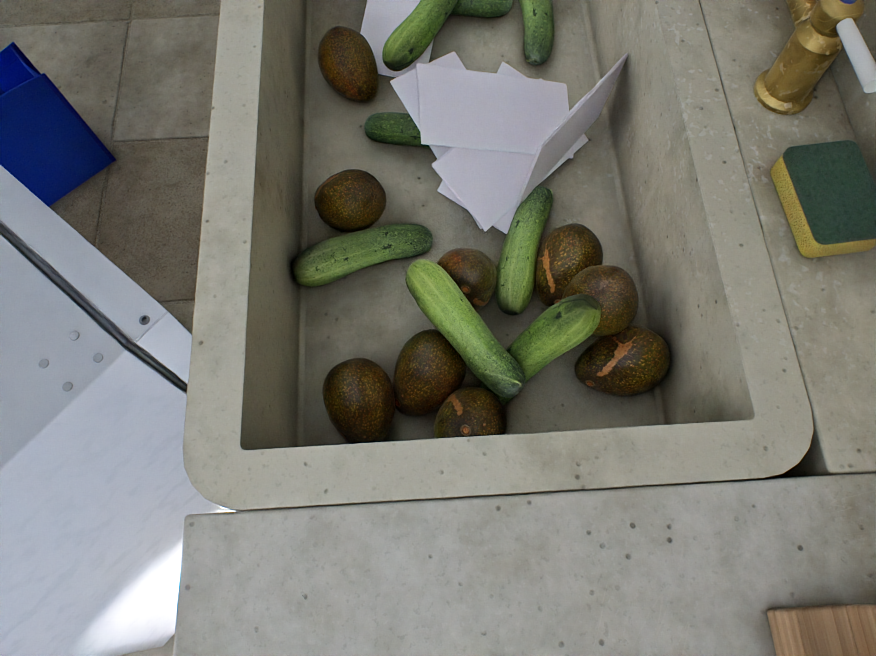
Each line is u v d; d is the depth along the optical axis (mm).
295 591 472
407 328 754
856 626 441
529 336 650
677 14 671
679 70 644
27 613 755
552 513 490
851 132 614
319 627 463
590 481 498
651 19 691
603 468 502
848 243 546
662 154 680
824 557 476
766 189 592
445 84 775
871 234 538
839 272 561
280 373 653
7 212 656
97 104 1777
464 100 781
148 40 1858
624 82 787
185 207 1653
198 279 565
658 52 676
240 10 679
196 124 1747
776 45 654
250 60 655
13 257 637
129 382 635
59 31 1875
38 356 599
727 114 623
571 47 905
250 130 623
